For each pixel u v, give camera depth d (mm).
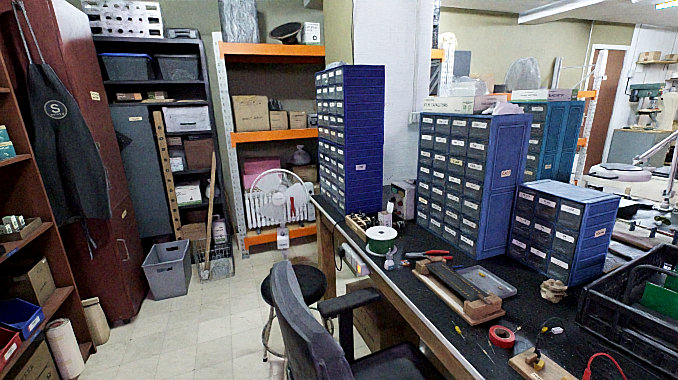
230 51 2348
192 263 2755
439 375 1102
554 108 1509
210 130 2520
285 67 3110
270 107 2660
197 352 1783
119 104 2256
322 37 3161
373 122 1380
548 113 1503
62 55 1547
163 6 2629
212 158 2587
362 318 1803
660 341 675
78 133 1609
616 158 5265
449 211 1184
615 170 1221
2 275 1520
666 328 601
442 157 1171
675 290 791
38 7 1470
